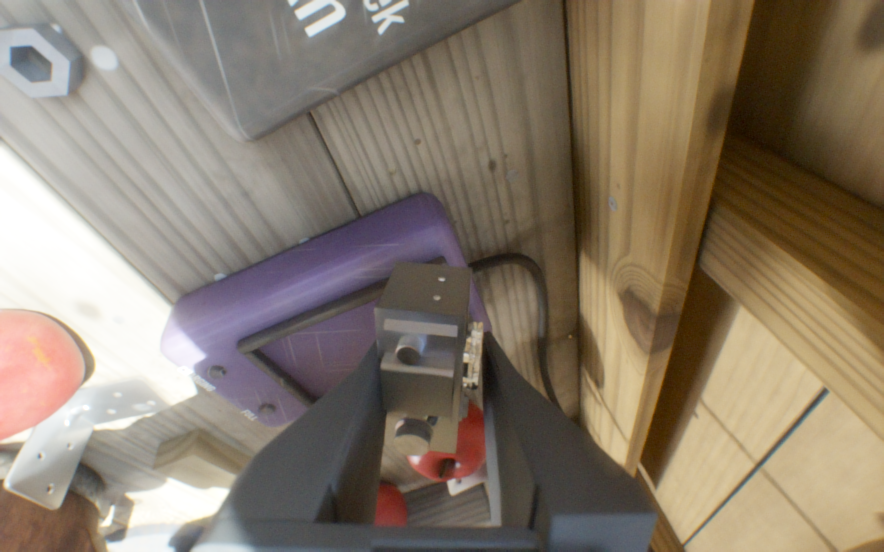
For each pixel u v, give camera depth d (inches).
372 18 4.34
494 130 7.74
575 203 9.50
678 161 5.28
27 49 5.26
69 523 10.37
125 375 9.74
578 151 8.29
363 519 4.09
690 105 4.71
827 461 7.46
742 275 5.85
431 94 7.03
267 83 4.53
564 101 7.65
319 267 7.34
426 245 7.15
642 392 9.62
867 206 5.17
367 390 4.24
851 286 4.45
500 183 8.56
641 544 2.85
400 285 4.93
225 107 4.59
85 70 5.61
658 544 17.31
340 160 7.45
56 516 10.14
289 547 2.49
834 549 7.96
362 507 4.03
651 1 4.63
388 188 8.05
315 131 7.03
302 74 4.55
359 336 8.23
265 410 9.03
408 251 7.15
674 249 6.36
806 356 5.12
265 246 8.28
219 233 7.85
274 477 3.04
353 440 3.61
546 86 7.37
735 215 5.69
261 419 9.41
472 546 2.59
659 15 4.59
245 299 7.43
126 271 7.89
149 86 5.94
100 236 7.34
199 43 4.11
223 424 11.94
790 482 8.74
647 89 5.34
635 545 2.85
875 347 4.13
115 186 6.78
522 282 10.72
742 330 8.82
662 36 4.67
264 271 7.85
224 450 12.44
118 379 9.78
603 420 13.63
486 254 9.78
